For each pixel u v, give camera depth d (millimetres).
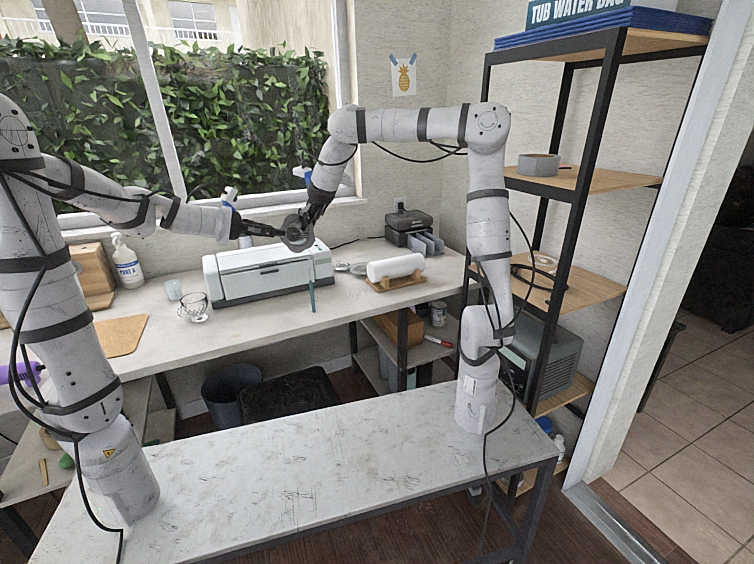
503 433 874
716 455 1496
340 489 752
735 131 851
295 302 1197
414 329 1450
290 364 1875
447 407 953
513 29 1263
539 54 807
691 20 726
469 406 846
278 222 1552
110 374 595
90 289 1222
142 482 693
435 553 1184
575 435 1394
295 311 1144
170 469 801
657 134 935
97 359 572
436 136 746
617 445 1365
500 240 735
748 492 1352
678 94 878
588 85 1069
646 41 742
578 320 1272
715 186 913
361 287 1290
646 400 1672
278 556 1183
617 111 1011
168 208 774
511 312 750
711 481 1394
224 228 812
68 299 519
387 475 779
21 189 451
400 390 1412
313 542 1220
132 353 958
